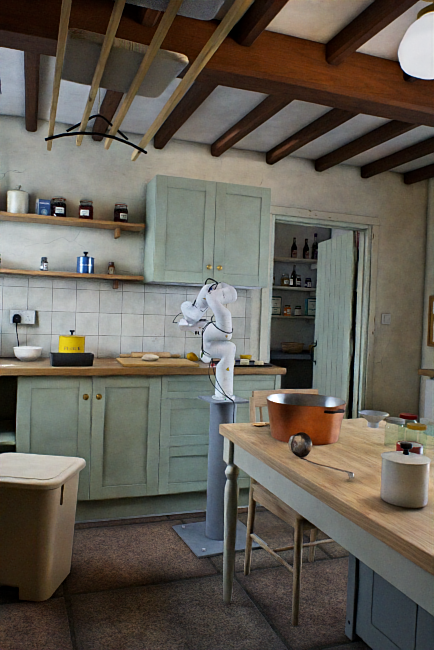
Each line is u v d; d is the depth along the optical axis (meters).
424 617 1.682
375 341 4.294
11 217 3.204
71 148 3.462
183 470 3.177
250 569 2.566
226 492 2.231
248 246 3.567
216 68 2.172
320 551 2.784
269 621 2.131
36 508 2.177
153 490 3.111
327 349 4.826
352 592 2.015
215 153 3.726
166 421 3.125
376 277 4.259
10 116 3.332
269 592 2.352
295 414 1.938
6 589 2.233
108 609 2.170
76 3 1.968
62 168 3.448
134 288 3.617
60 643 1.932
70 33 1.411
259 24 2.026
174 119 3.122
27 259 3.392
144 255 3.629
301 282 5.757
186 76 1.513
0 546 2.208
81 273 3.301
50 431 2.915
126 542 2.809
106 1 2.005
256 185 3.905
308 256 5.656
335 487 1.478
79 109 3.192
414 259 4.400
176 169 3.701
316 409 1.922
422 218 4.418
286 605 2.250
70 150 3.460
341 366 4.498
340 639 2.021
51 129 1.952
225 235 3.510
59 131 3.431
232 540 2.232
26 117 3.132
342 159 3.746
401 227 4.349
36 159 3.394
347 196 4.167
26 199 3.237
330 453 1.846
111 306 3.569
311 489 1.526
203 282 3.460
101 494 3.010
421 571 1.148
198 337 3.780
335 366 4.628
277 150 3.735
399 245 4.347
